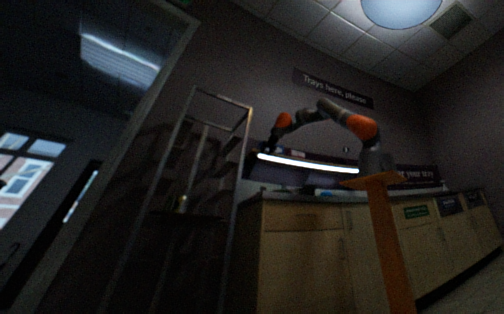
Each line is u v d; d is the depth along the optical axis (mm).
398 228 1402
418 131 3583
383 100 3469
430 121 3802
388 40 3333
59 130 1510
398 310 608
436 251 1430
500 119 3140
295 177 1548
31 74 1308
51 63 1403
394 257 803
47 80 1457
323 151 2019
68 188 1294
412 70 3923
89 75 1746
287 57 2479
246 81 1817
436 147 3447
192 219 595
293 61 2522
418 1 2539
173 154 740
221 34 1855
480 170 2849
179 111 1123
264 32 2394
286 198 989
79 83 1720
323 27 2842
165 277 483
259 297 532
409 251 1284
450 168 3105
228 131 1307
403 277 734
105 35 1631
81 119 1823
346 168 1821
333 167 1724
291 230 879
